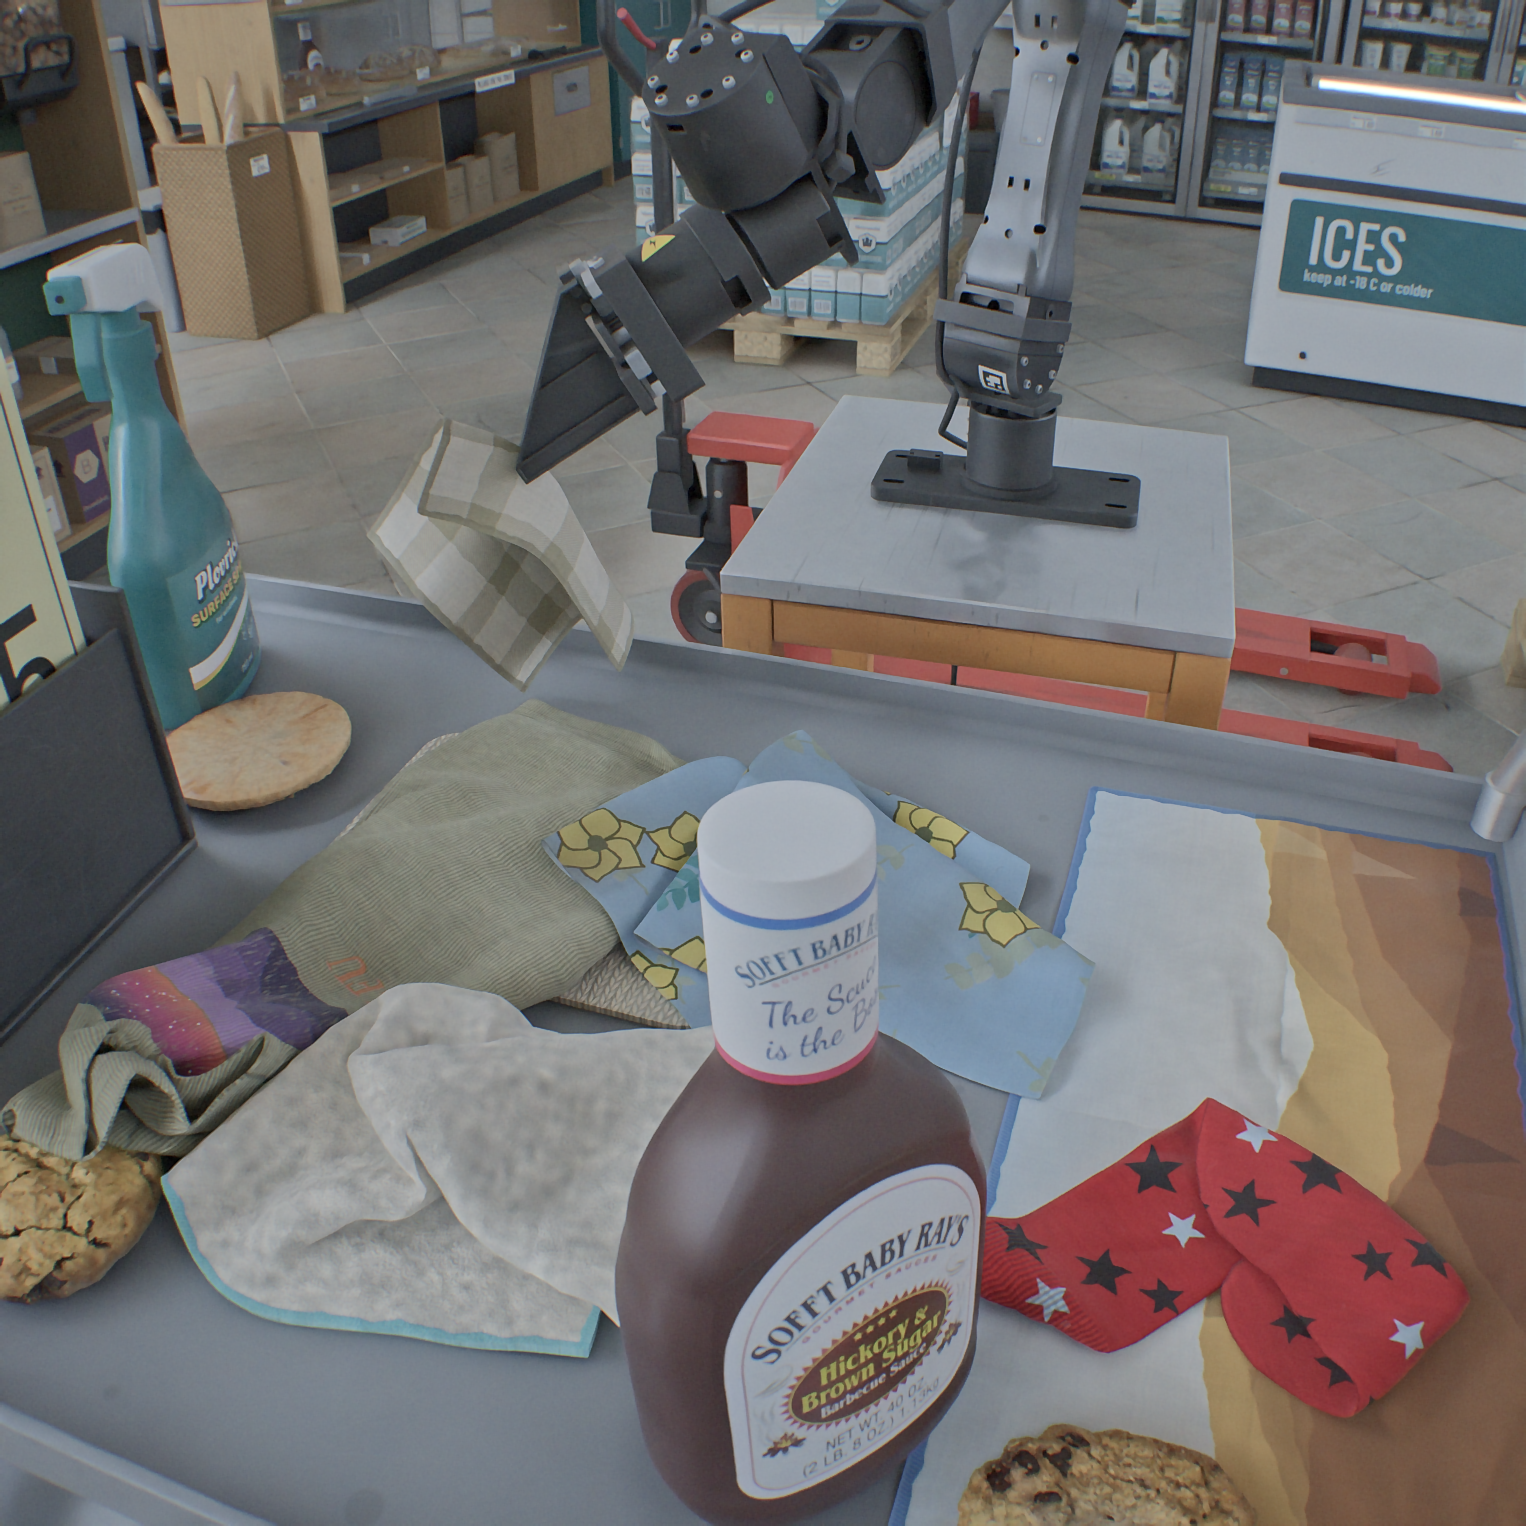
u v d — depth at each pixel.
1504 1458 0.412
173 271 4.236
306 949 0.577
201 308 4.240
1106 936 0.630
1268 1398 0.434
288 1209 0.473
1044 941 0.603
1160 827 0.699
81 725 0.589
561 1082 0.506
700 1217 0.328
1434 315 3.569
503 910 0.606
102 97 2.562
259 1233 0.469
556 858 0.636
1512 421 3.680
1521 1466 0.410
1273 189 3.526
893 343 3.852
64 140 2.644
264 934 0.570
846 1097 0.327
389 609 0.861
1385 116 3.335
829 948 0.300
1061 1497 0.398
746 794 0.317
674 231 0.654
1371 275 3.566
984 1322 0.462
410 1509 0.402
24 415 2.535
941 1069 0.562
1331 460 3.420
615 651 0.741
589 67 5.728
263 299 4.222
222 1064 0.505
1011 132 0.829
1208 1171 0.507
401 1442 0.421
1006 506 0.933
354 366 3.986
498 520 0.699
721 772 0.678
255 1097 0.504
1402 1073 0.556
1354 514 3.139
